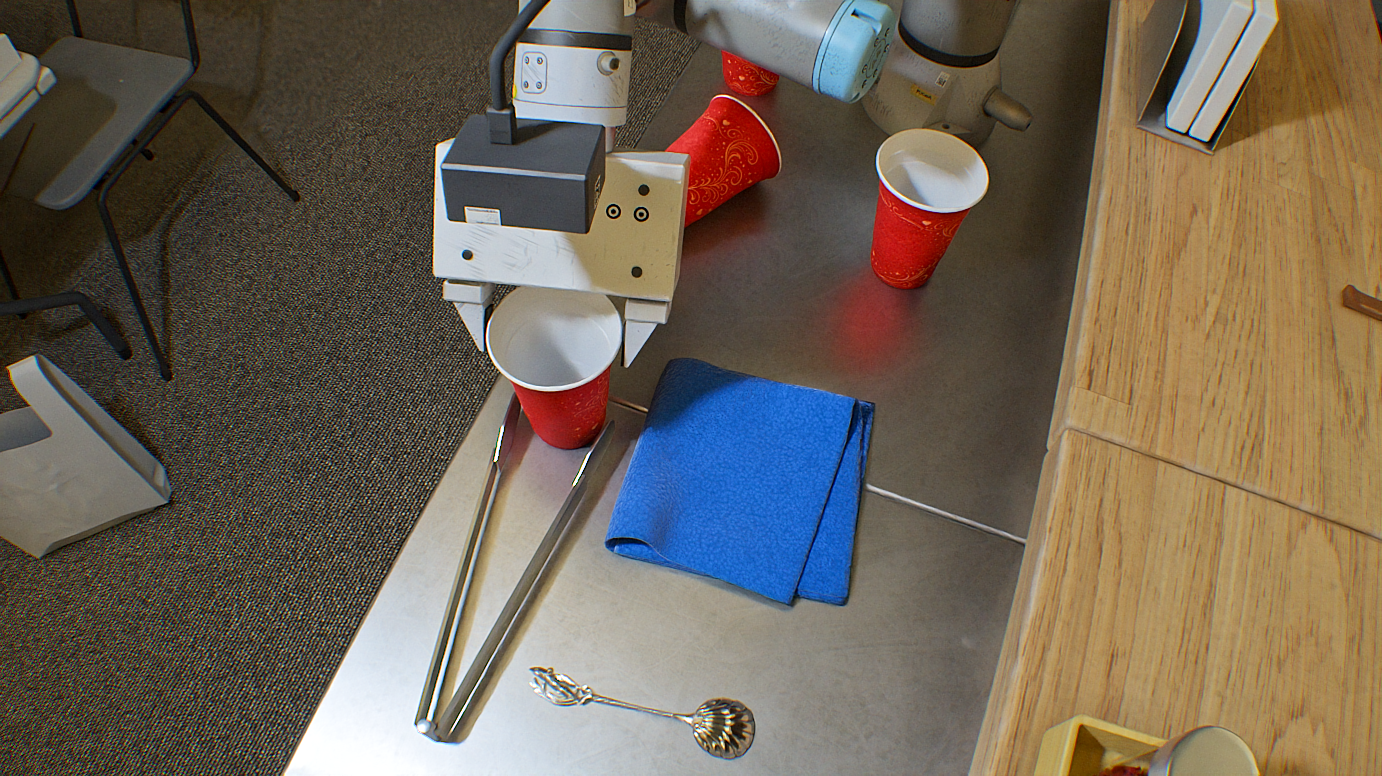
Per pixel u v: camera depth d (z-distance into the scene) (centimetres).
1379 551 42.7
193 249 182.1
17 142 138.1
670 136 77.1
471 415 163.7
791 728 52.1
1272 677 39.1
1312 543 42.9
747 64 76.4
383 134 200.9
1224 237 54.1
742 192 74.0
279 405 163.1
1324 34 68.2
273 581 145.3
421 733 48.2
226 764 128.6
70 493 132.0
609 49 46.0
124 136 138.6
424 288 178.2
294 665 138.0
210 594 143.3
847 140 77.7
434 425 162.3
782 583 55.8
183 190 191.0
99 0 231.9
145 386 164.0
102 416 133.2
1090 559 42.4
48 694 131.3
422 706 49.5
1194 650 39.9
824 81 49.2
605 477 60.3
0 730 127.1
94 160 135.5
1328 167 58.6
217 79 211.3
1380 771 36.4
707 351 65.8
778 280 69.4
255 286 177.3
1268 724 37.9
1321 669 39.3
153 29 223.2
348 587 145.6
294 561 147.4
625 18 46.1
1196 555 42.6
